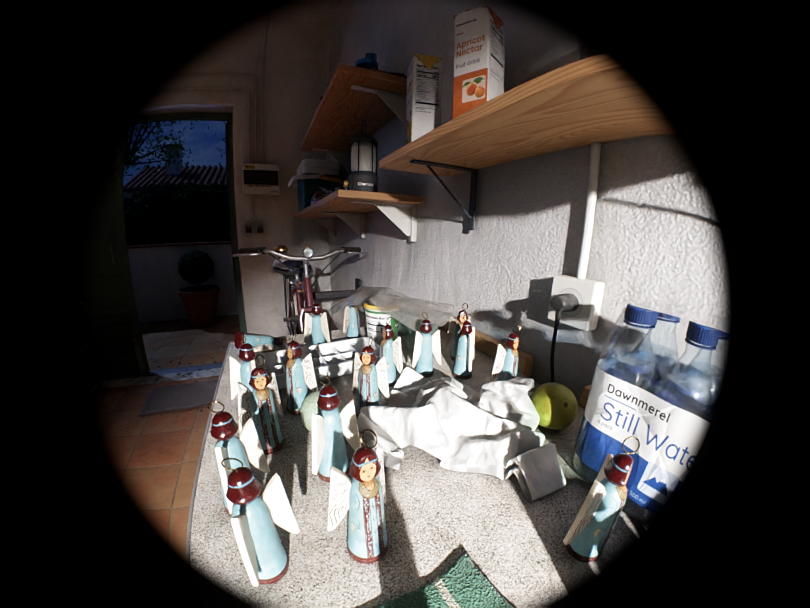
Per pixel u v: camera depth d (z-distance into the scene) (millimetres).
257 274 2276
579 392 514
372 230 1462
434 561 231
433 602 192
